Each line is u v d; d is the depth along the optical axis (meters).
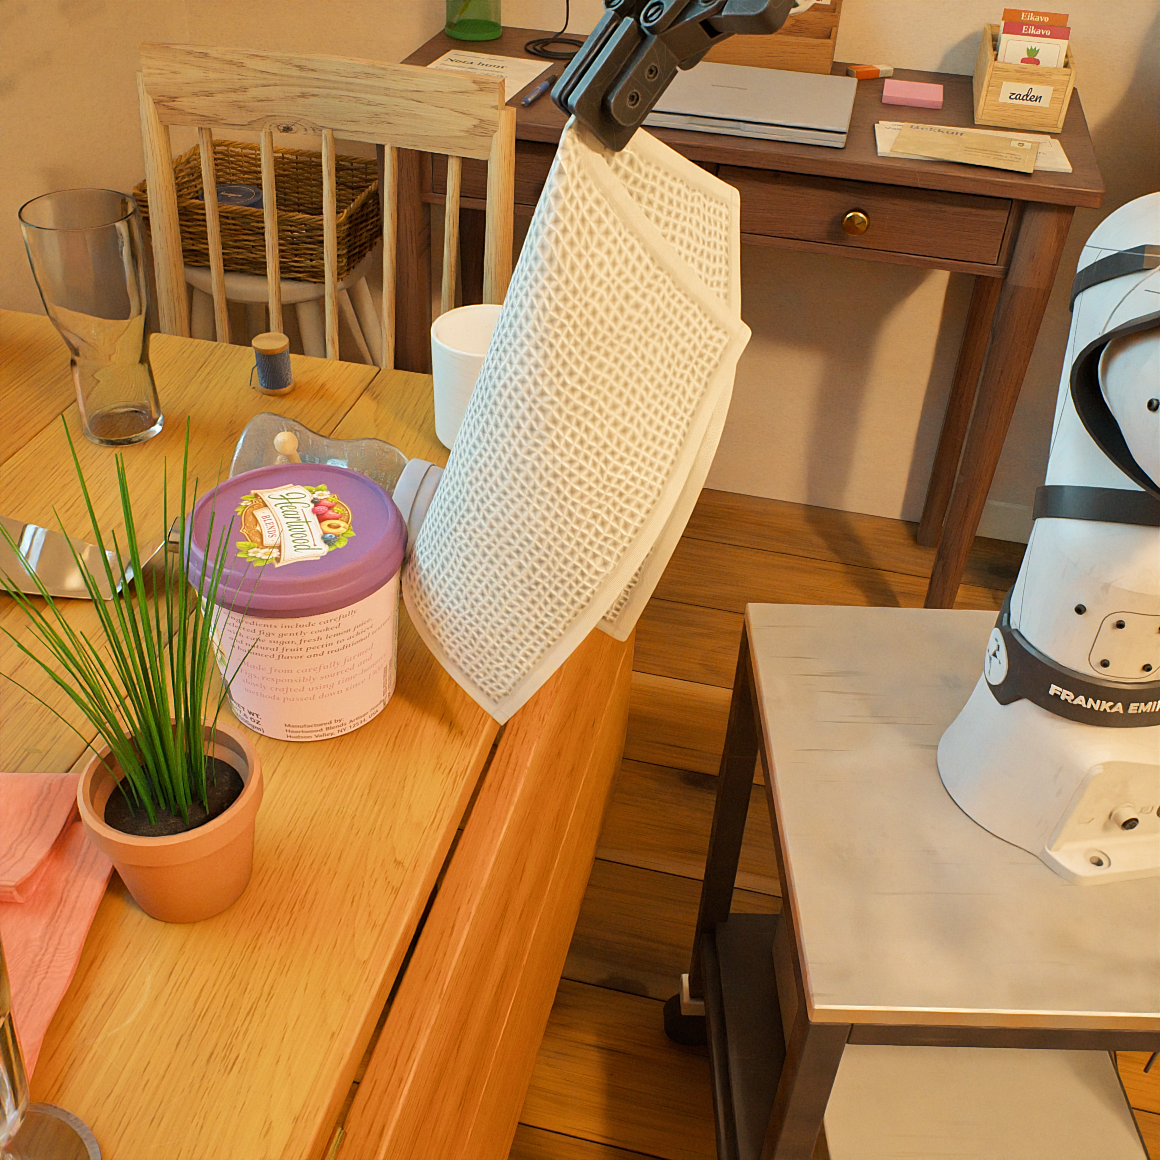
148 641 0.484
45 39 1.635
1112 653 0.733
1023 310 1.520
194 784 0.561
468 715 0.689
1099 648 0.734
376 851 0.611
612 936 1.476
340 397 0.960
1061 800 0.787
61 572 0.760
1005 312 1.527
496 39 1.786
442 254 2.097
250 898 0.585
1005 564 2.104
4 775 0.617
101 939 0.564
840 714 0.915
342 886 0.593
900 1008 0.722
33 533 0.780
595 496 0.549
